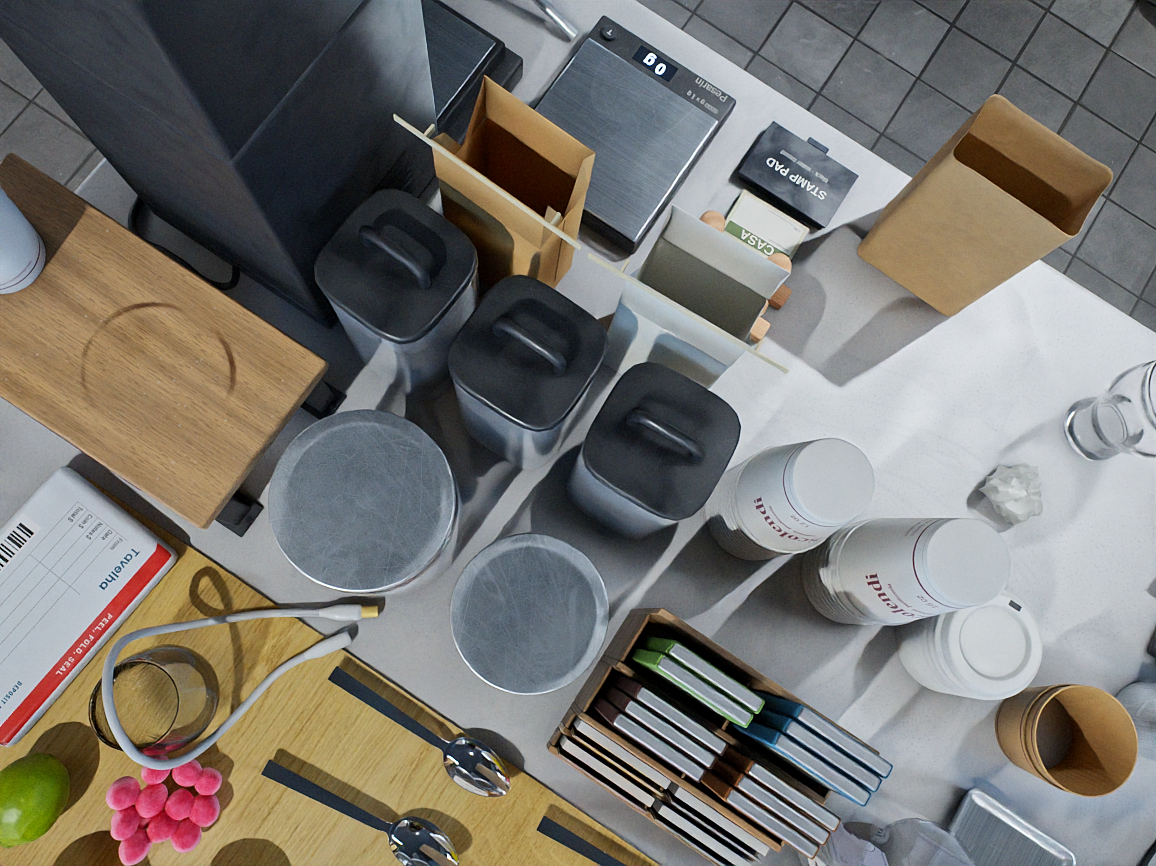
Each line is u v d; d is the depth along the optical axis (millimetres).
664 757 641
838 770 632
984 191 737
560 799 800
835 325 906
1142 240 1935
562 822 796
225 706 791
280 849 774
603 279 895
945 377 906
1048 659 862
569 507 851
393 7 600
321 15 531
